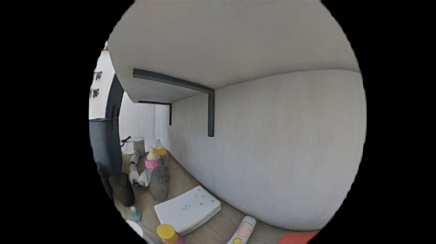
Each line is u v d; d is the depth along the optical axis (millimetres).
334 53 57
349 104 72
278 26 61
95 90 304
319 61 88
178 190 265
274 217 147
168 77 164
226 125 248
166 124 656
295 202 125
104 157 105
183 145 433
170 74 161
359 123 51
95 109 369
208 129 274
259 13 52
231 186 233
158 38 69
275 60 117
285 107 155
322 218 63
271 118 172
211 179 290
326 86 104
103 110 513
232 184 231
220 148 262
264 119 181
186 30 69
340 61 61
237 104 225
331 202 66
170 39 76
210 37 82
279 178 155
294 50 87
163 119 732
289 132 149
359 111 51
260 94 187
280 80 160
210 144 291
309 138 126
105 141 123
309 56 88
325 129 107
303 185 122
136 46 66
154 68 128
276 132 165
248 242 106
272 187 162
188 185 302
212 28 71
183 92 303
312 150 120
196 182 327
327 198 78
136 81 162
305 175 123
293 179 137
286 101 153
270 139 172
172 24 58
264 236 114
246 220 148
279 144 160
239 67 146
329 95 101
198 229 138
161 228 62
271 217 151
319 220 67
